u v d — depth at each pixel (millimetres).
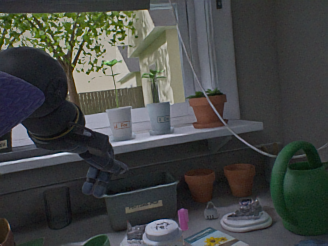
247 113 1061
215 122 891
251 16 1042
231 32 1008
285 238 631
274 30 1067
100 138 297
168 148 995
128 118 837
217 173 1023
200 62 1084
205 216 748
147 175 888
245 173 851
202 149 1026
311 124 966
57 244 730
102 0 776
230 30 1006
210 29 996
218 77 1011
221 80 1015
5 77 253
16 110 259
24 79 272
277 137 1097
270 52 1069
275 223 698
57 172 911
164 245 538
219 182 1028
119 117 823
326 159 931
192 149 1017
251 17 1042
